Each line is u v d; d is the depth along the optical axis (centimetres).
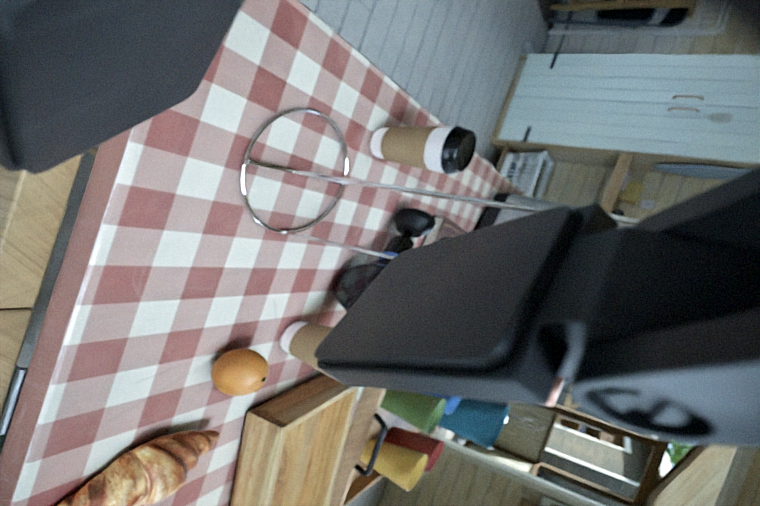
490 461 344.0
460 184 82.4
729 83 258.5
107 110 5.6
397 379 5.5
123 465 35.4
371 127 52.3
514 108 311.5
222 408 45.9
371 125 52.2
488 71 277.9
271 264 45.1
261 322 46.7
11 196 28.4
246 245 41.3
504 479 337.6
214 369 41.0
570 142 292.8
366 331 6.5
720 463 430.8
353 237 56.7
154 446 37.0
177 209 34.0
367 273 54.0
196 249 36.7
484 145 314.6
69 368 30.8
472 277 5.8
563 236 5.4
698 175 289.5
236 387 40.1
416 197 68.5
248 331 45.4
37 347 31.2
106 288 31.2
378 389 73.5
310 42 40.0
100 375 33.0
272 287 46.4
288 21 37.1
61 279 30.9
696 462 474.9
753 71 254.1
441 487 357.3
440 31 212.8
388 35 179.3
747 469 276.1
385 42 179.1
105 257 30.5
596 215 5.7
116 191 29.7
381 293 7.5
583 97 292.4
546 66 305.1
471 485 348.0
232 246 39.9
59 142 5.5
